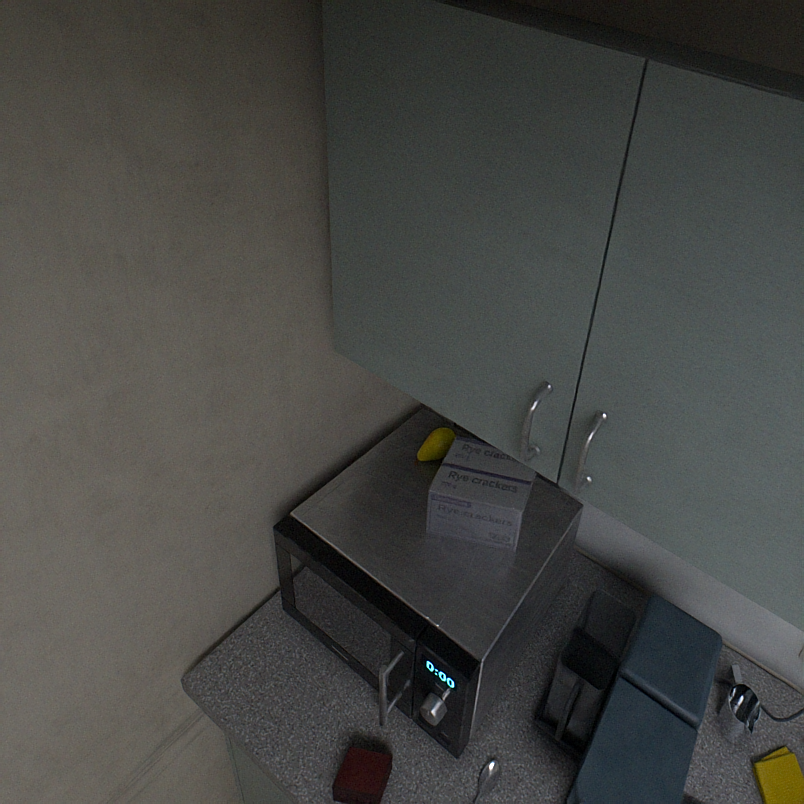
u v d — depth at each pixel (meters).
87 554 0.738
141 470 0.766
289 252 0.864
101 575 0.767
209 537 0.916
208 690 0.926
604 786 0.709
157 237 0.680
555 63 0.582
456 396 0.836
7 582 0.661
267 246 0.824
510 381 0.770
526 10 0.784
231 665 0.963
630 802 0.700
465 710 0.835
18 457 0.626
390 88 0.699
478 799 0.870
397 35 0.666
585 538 1.283
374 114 0.726
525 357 0.741
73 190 0.587
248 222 0.783
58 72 0.543
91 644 0.789
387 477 1.073
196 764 1.084
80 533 0.720
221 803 1.203
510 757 0.930
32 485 0.649
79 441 0.680
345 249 0.845
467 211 0.705
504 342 0.751
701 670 0.859
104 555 0.761
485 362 0.781
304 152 0.826
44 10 0.519
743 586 0.694
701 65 0.572
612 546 1.249
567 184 0.623
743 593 0.698
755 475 0.632
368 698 0.962
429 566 0.935
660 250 0.595
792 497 0.619
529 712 0.992
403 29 0.659
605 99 0.569
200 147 0.689
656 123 0.552
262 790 1.086
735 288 0.569
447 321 0.790
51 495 0.672
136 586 0.823
